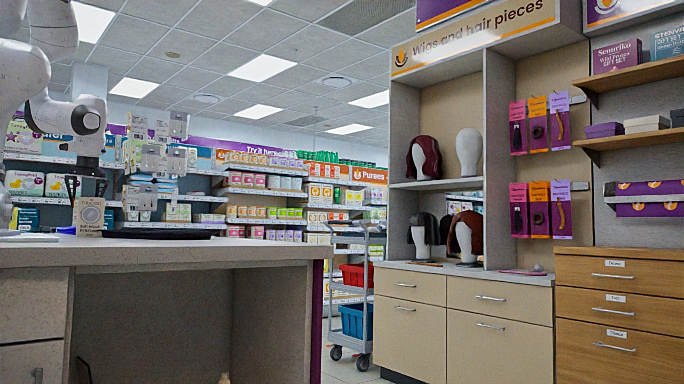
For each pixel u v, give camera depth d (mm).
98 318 1159
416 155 3041
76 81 6777
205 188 4676
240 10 5092
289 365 1111
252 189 4562
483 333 2355
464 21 2724
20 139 3437
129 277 1208
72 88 6750
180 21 5388
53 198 3530
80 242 881
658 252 1767
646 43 2227
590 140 2170
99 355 1157
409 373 2727
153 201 1314
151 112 9464
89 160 1417
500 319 2285
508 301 2257
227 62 6719
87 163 1415
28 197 3433
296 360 1089
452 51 2780
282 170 4780
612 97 2332
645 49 2229
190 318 1300
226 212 4473
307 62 6645
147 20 5381
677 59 1917
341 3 4882
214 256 888
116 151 4185
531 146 2537
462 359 2443
